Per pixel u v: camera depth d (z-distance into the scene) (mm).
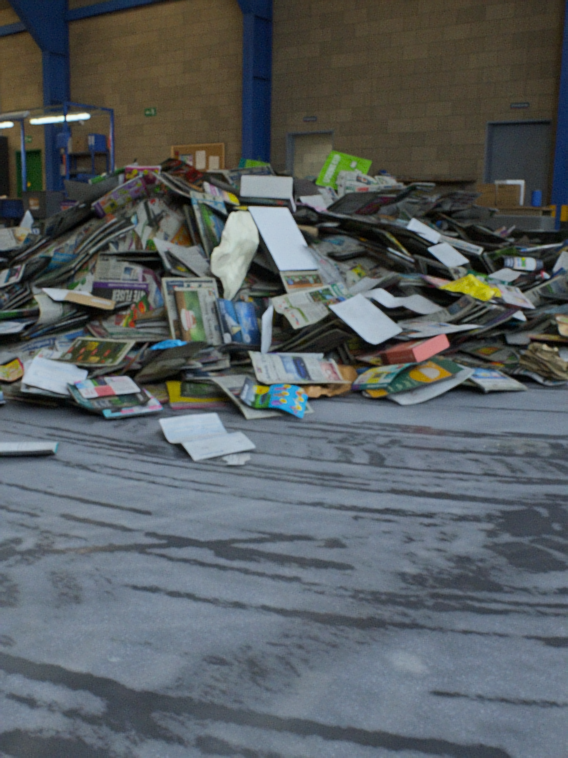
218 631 1319
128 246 3858
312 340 3539
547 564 1602
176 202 4111
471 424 2723
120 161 14125
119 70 13787
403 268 4403
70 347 3376
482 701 1133
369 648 1274
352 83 11122
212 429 2519
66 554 1607
